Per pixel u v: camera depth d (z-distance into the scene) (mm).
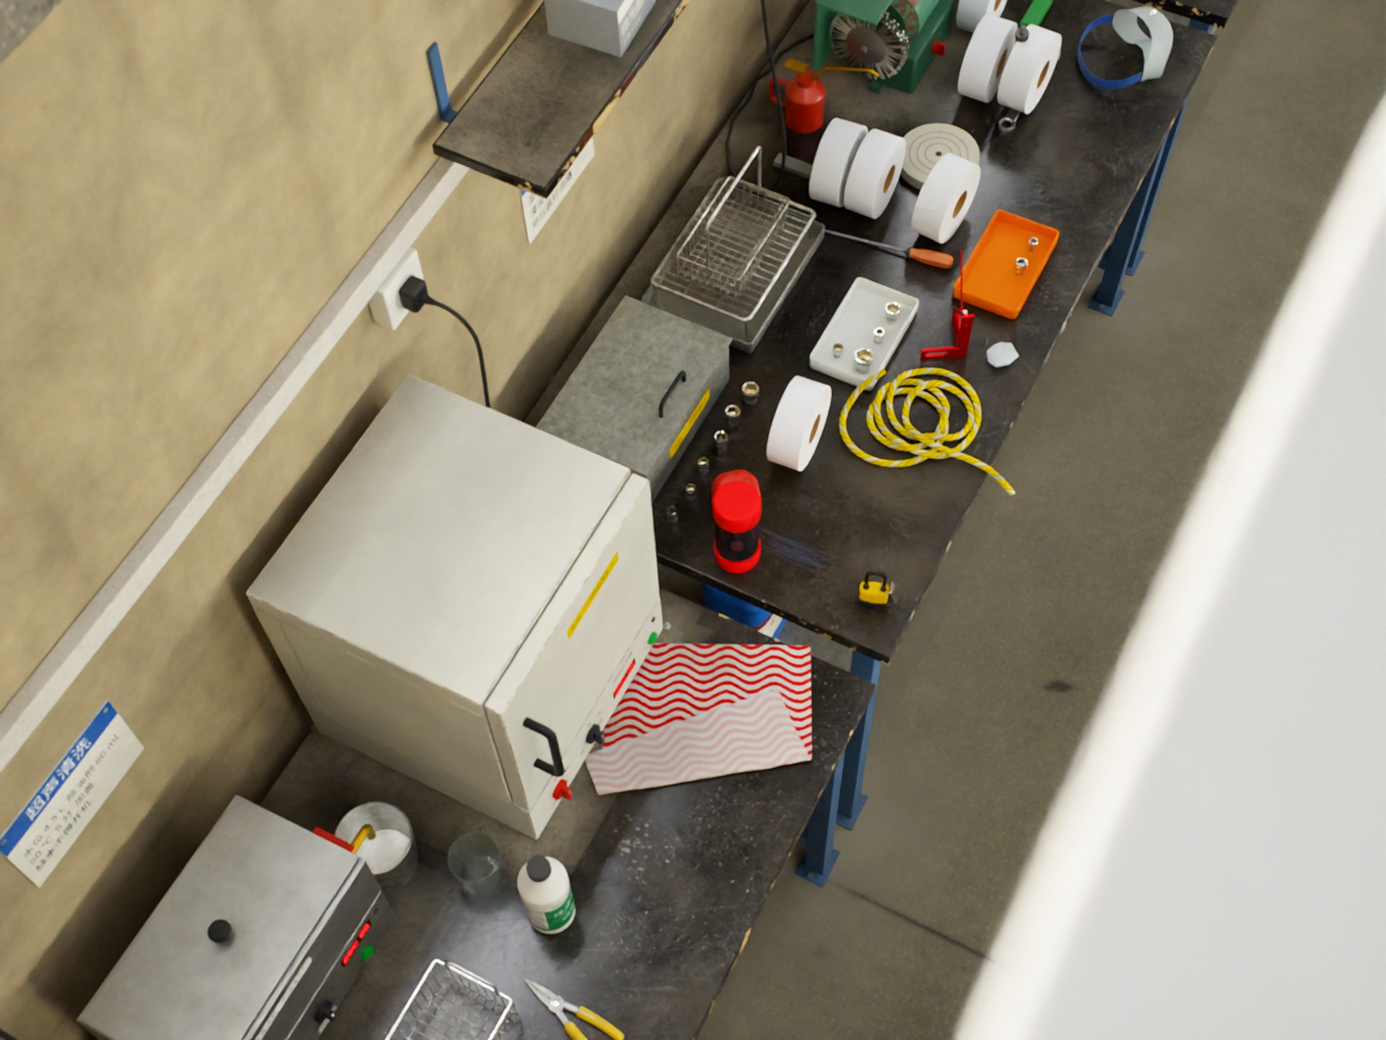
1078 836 174
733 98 3376
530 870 2390
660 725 2700
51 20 1623
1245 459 196
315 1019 2408
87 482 1956
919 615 3686
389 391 2537
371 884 2400
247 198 2015
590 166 2875
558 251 2895
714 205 3218
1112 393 3958
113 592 2060
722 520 2698
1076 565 3738
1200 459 3864
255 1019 2241
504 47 2437
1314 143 4309
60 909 2292
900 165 3191
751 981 3305
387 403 2447
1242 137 4326
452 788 2589
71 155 1718
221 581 2316
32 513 1890
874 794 3487
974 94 3275
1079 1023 163
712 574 2834
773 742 2676
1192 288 4100
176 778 2429
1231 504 192
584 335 3082
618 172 2995
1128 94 3333
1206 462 3860
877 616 2789
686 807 2633
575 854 2600
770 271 3049
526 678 2239
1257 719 178
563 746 2524
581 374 2899
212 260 2001
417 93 2269
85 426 1911
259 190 2030
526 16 2460
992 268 3131
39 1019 2364
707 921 2545
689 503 2903
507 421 2427
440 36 2266
